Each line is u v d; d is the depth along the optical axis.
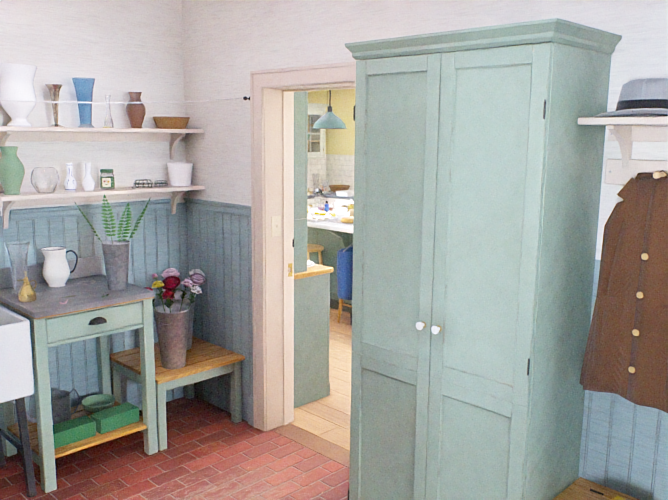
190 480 3.385
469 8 2.678
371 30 3.047
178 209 4.245
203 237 4.195
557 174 2.133
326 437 3.882
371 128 2.543
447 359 2.413
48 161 3.626
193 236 4.274
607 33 2.192
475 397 2.335
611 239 2.206
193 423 4.050
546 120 2.041
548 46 2.002
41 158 3.598
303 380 4.313
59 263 3.552
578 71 2.145
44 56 3.541
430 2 2.805
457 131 2.273
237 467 3.522
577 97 2.163
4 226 3.493
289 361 4.014
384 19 2.987
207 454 3.662
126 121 3.917
